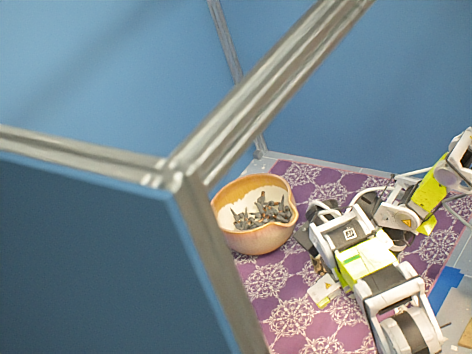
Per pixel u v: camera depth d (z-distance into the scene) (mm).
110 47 1564
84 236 443
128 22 1592
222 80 1866
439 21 1476
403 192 1438
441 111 1618
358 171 1864
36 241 490
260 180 1803
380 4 1530
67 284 507
